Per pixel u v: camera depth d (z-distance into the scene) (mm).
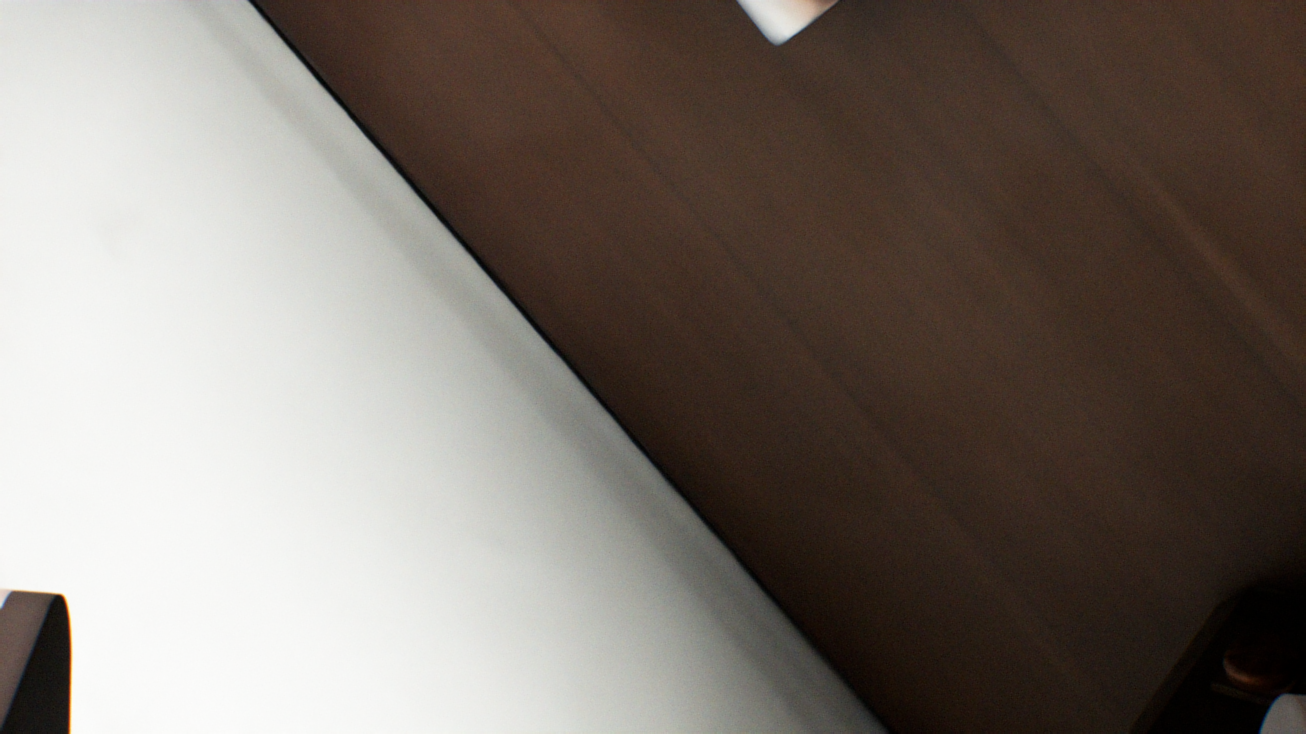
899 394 315
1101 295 291
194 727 301
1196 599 307
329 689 311
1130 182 280
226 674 305
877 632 339
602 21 308
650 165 316
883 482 324
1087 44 274
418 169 338
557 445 340
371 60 332
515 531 332
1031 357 301
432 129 333
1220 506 298
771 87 300
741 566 348
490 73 322
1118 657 319
